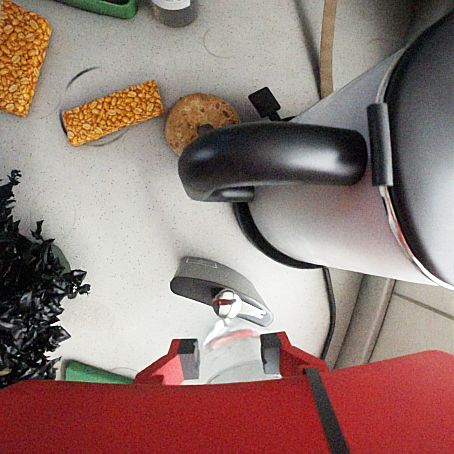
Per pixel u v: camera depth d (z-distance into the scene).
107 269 0.276
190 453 0.056
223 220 0.285
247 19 0.264
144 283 0.282
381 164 0.072
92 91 0.253
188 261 0.254
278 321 0.304
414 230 0.075
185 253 0.284
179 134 0.244
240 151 0.079
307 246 0.170
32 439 0.060
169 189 0.275
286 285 0.301
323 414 0.060
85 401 0.073
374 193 0.085
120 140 0.264
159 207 0.276
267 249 0.274
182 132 0.244
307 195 0.133
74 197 0.264
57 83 0.247
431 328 0.199
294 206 0.152
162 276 0.284
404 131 0.070
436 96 0.068
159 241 0.280
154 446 0.058
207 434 0.062
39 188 0.257
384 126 0.070
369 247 0.104
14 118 0.245
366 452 0.052
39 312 0.137
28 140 0.250
